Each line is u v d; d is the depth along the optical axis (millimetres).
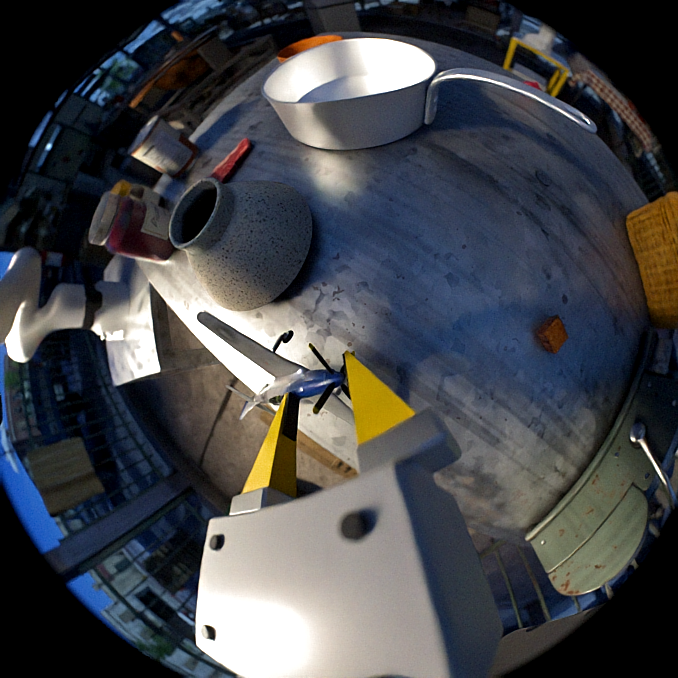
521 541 164
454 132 165
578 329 151
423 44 142
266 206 151
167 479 1024
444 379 187
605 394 139
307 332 210
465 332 181
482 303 176
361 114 134
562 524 118
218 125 230
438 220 180
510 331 171
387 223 190
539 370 165
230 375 1141
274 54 436
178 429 1290
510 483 173
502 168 158
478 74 67
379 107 126
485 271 174
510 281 169
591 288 142
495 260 171
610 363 137
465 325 181
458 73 77
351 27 552
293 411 118
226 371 1145
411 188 182
